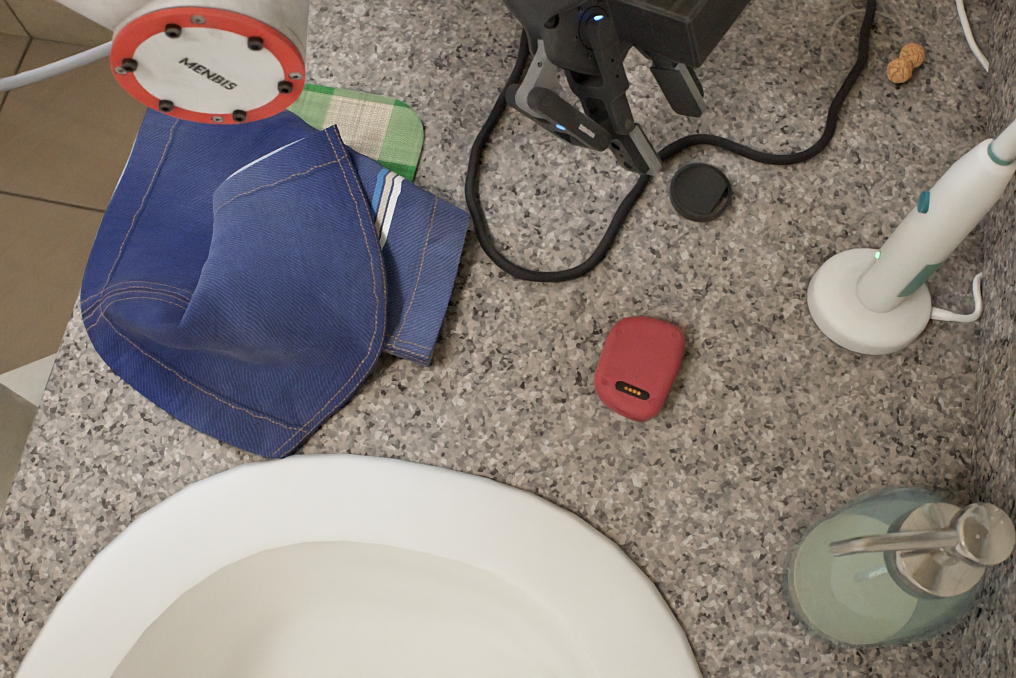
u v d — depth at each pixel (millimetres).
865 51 652
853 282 581
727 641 536
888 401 580
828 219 618
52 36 1638
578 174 627
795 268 607
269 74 412
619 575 537
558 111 512
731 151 631
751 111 643
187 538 541
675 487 563
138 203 614
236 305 535
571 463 568
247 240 564
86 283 598
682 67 562
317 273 562
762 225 617
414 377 584
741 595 544
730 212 619
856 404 579
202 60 400
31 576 544
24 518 555
